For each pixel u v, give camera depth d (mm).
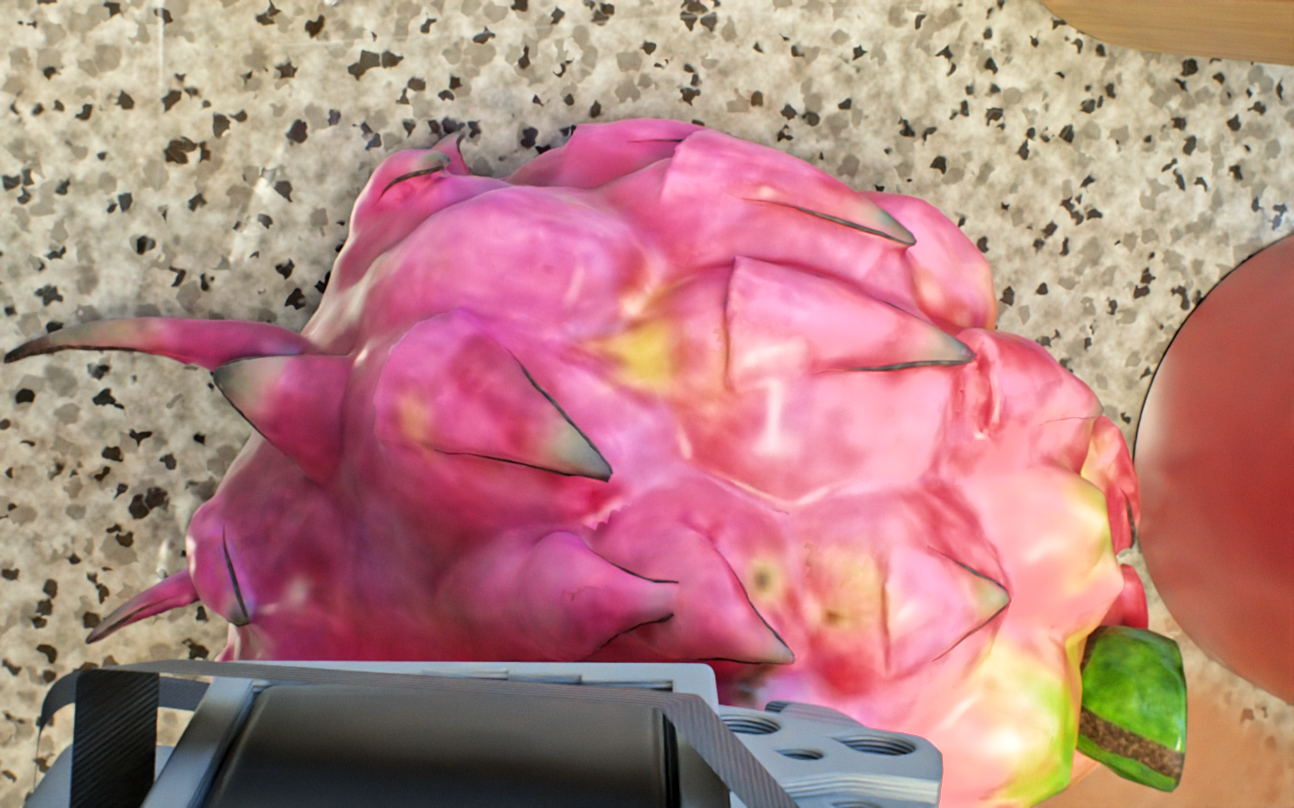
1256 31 325
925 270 304
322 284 360
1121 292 396
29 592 355
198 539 309
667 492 276
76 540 356
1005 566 284
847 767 173
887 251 294
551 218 290
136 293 352
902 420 281
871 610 272
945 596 271
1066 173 390
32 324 349
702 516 273
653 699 129
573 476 273
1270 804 420
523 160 365
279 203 356
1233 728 415
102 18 344
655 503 275
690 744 135
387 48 356
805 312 277
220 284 355
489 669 148
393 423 282
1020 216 389
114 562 358
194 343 321
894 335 279
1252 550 365
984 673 282
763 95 373
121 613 325
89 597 358
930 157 383
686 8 368
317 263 359
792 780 169
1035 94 386
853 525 276
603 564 263
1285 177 401
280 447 301
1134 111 391
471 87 361
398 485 285
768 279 280
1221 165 397
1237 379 376
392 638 292
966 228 387
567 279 285
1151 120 392
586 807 124
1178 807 415
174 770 129
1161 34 356
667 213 296
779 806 130
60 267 349
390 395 282
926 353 281
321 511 299
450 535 283
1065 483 287
